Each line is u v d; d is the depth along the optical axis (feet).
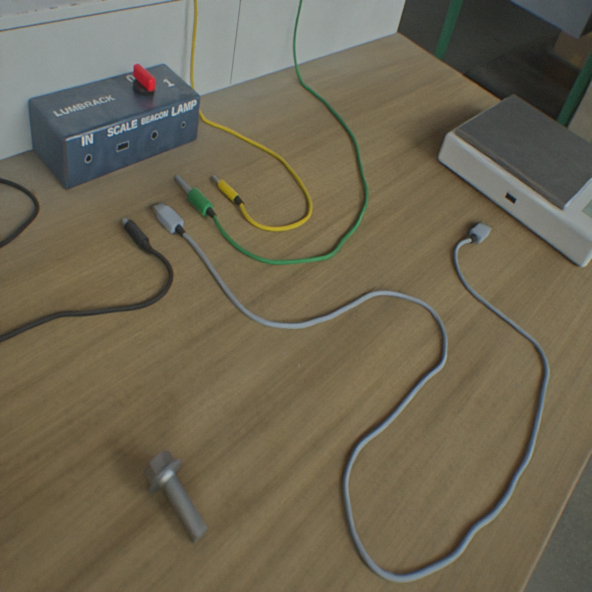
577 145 2.536
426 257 2.019
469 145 2.360
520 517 1.420
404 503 1.372
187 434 1.359
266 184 2.083
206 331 1.575
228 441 1.372
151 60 2.088
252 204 1.988
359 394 1.555
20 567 1.096
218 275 1.707
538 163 2.337
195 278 1.696
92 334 1.482
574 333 1.934
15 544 1.120
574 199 2.231
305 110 2.504
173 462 1.211
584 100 7.526
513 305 1.956
